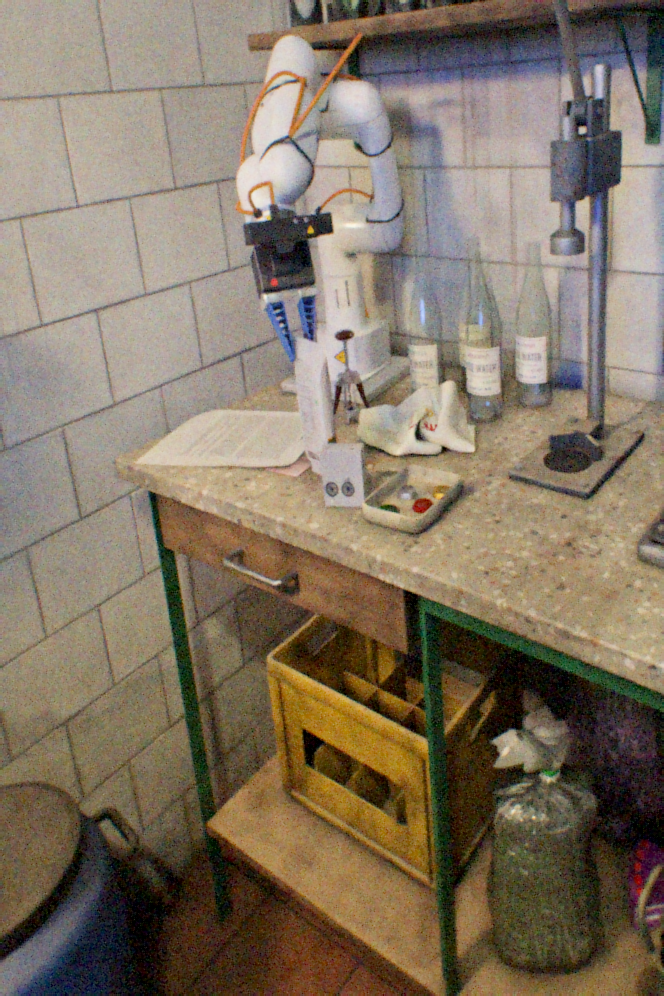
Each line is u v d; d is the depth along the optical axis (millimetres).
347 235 1444
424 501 1072
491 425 1316
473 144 1445
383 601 1028
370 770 1437
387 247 1450
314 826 1476
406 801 1318
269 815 1505
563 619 842
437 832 1085
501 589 897
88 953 1084
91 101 1302
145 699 1548
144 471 1256
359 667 1691
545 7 1073
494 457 1205
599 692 1342
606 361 1402
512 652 1423
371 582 1032
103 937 1118
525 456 1201
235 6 1517
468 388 1330
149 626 1533
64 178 1280
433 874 1318
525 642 895
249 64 1562
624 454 1166
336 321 1501
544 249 1415
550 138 1353
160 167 1424
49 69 1237
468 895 1332
